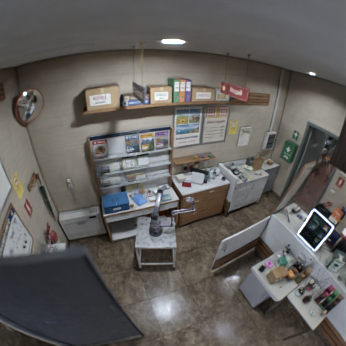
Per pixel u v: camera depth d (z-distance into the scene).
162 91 2.336
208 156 3.379
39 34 0.495
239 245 2.617
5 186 1.336
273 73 3.122
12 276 0.504
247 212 3.971
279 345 1.551
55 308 0.736
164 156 3.166
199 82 2.717
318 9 0.203
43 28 0.430
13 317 0.677
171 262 2.923
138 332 1.583
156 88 2.286
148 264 2.682
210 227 3.612
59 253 0.571
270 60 1.971
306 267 1.940
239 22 0.495
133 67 2.251
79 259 0.586
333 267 1.571
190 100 2.598
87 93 1.983
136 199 2.969
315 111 2.973
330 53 0.527
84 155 2.623
